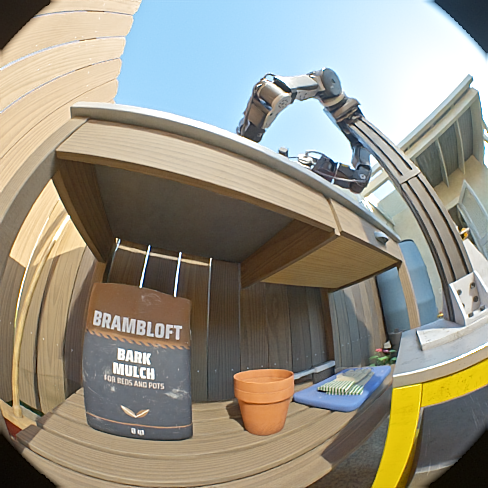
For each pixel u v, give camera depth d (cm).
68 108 33.5
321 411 30.2
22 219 10.3
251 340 69.1
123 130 21.0
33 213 35.9
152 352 27.1
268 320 77.5
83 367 18.7
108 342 23.7
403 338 22.9
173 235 56.2
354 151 51.4
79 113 16.8
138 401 20.2
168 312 32.9
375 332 112.1
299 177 35.9
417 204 22.2
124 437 13.7
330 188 38.4
